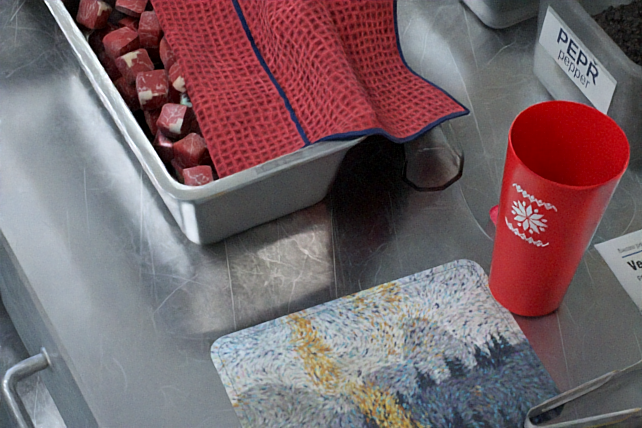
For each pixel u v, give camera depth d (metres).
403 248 1.119
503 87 1.242
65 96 1.215
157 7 1.192
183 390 1.026
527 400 1.029
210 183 1.024
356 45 1.173
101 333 1.056
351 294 1.085
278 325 1.064
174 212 1.093
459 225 1.137
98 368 1.035
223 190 1.020
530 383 1.038
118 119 1.063
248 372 1.035
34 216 1.127
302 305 1.079
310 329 1.062
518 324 1.075
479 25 1.294
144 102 1.149
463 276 1.101
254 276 1.096
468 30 1.289
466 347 1.057
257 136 1.103
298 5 1.129
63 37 1.263
